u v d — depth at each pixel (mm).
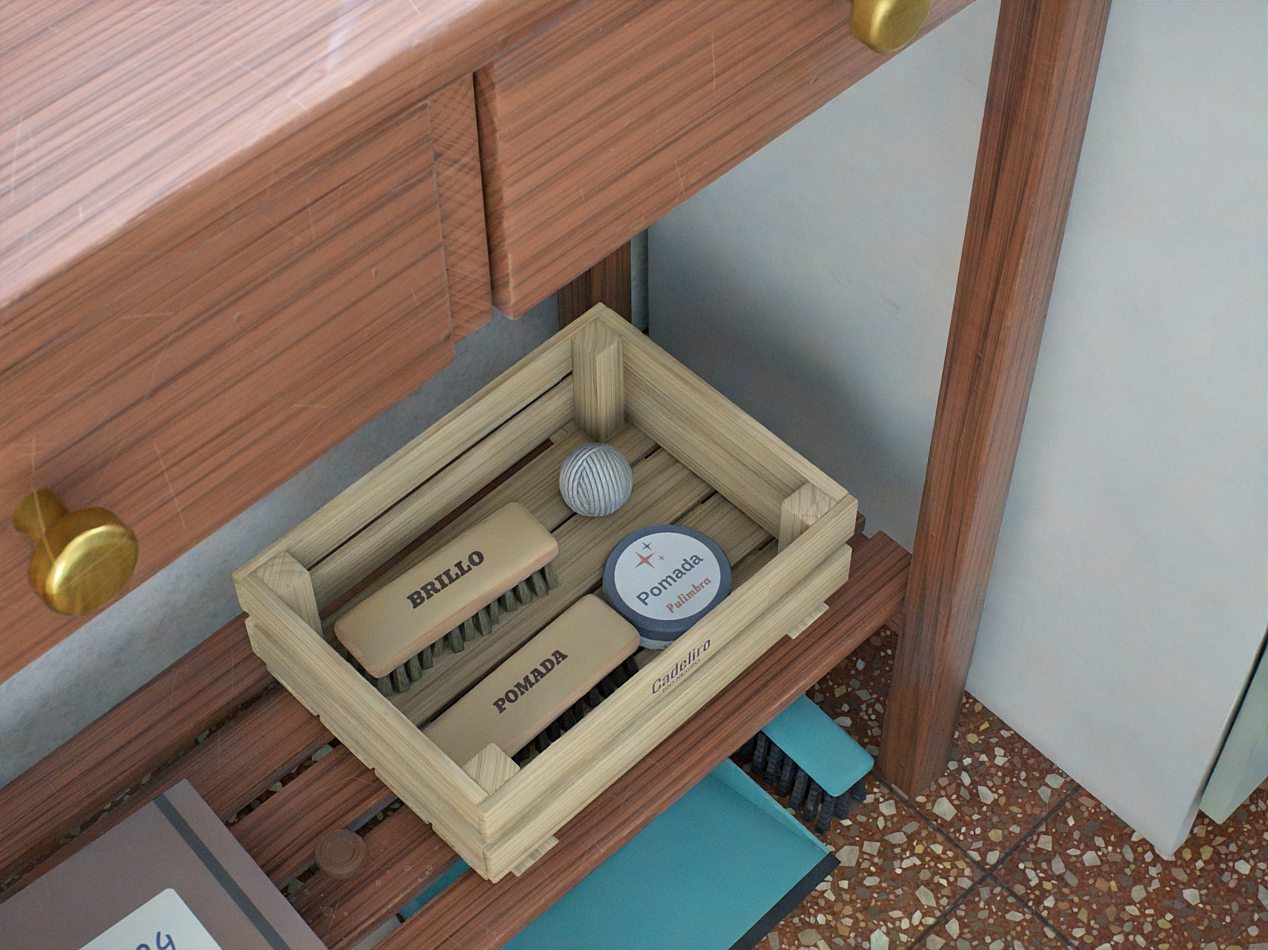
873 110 1140
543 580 1234
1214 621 1173
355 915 1129
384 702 1101
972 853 1362
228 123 548
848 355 1301
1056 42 873
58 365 553
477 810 1071
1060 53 877
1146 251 1039
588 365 1250
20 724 1257
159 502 619
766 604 1167
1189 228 1006
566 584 1243
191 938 1088
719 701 1206
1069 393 1154
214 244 569
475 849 1113
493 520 1221
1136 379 1103
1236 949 1320
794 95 736
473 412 1219
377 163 597
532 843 1129
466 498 1270
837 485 1181
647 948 1324
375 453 1357
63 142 545
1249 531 1103
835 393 1339
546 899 1135
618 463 1251
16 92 556
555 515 1272
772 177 1251
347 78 558
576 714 1183
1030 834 1370
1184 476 1119
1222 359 1042
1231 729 1225
